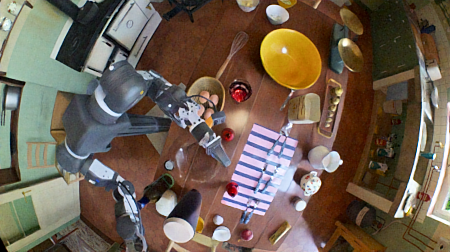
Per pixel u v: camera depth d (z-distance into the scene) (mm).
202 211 698
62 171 997
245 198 700
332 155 593
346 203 1436
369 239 896
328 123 687
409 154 691
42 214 610
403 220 640
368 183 1341
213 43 729
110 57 1012
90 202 1430
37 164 720
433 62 493
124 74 272
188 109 422
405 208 553
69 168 264
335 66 686
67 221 1083
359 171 1395
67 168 261
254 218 696
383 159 1351
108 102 272
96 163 348
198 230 644
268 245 688
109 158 1458
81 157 288
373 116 1435
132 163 1457
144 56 1501
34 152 708
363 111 1480
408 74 839
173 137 712
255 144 709
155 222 1431
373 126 1394
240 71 723
